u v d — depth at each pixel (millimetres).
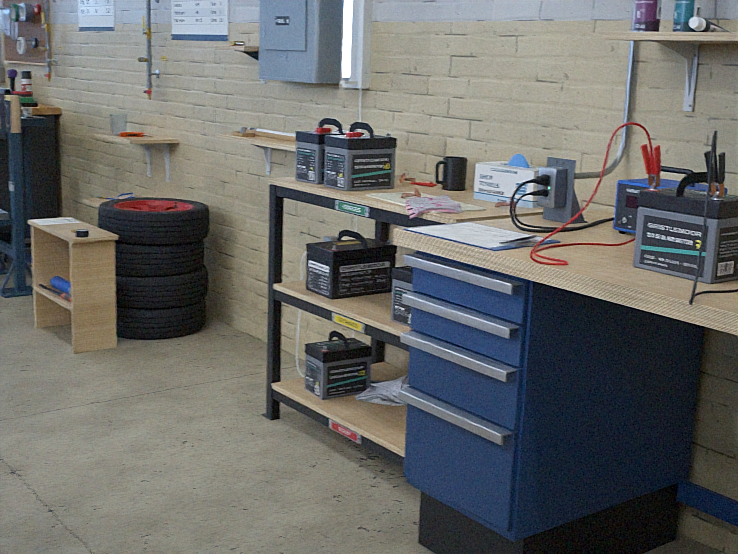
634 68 2802
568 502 2454
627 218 2532
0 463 3142
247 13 4397
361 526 2809
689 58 2630
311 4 3790
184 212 4464
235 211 4655
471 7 3289
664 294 1899
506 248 2290
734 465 2674
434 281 2466
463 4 3318
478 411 2386
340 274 3279
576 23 2949
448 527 2613
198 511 2864
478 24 3271
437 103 3469
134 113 5416
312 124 4085
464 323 2343
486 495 2393
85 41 5847
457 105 3389
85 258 4235
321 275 3314
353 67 3762
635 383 2526
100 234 4275
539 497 2383
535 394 2303
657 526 2727
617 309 2426
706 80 2625
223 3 4543
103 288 4309
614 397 2485
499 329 2252
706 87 2627
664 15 2707
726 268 2021
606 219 2714
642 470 2617
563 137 3032
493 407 2343
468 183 3385
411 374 2575
